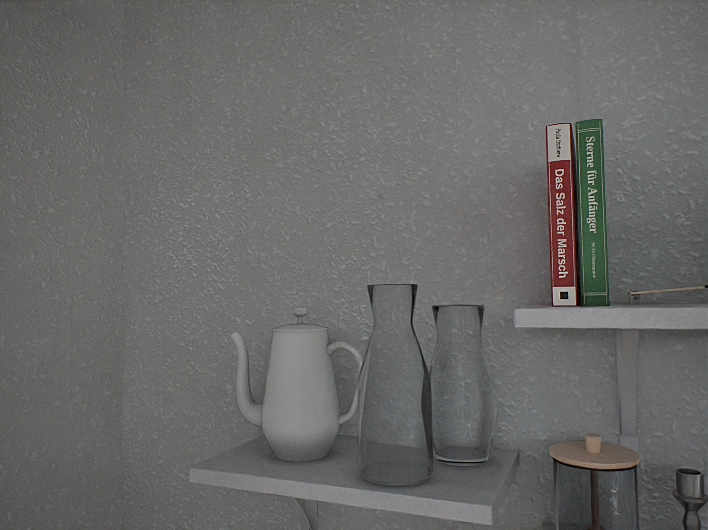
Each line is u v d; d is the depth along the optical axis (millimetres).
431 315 911
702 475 663
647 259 792
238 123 1075
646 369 787
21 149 975
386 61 960
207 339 1083
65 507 1029
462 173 901
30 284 981
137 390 1147
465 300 891
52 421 1011
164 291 1129
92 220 1107
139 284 1155
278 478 737
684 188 778
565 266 669
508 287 866
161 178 1144
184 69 1131
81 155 1089
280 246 1028
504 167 875
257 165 1054
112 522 1126
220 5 1102
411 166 935
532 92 863
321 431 799
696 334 765
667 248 783
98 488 1098
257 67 1063
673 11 792
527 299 854
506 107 877
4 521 924
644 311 576
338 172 987
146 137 1164
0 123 941
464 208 897
